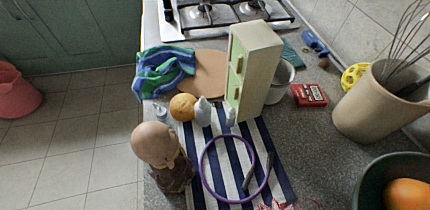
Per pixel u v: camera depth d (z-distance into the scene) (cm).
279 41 31.4
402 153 34.7
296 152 43.0
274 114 48.9
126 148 138.3
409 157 35.2
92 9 137.8
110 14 142.9
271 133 45.6
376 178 35.9
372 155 43.1
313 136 45.5
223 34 67.4
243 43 30.9
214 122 46.6
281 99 51.8
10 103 140.4
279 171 40.0
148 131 26.9
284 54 61.1
